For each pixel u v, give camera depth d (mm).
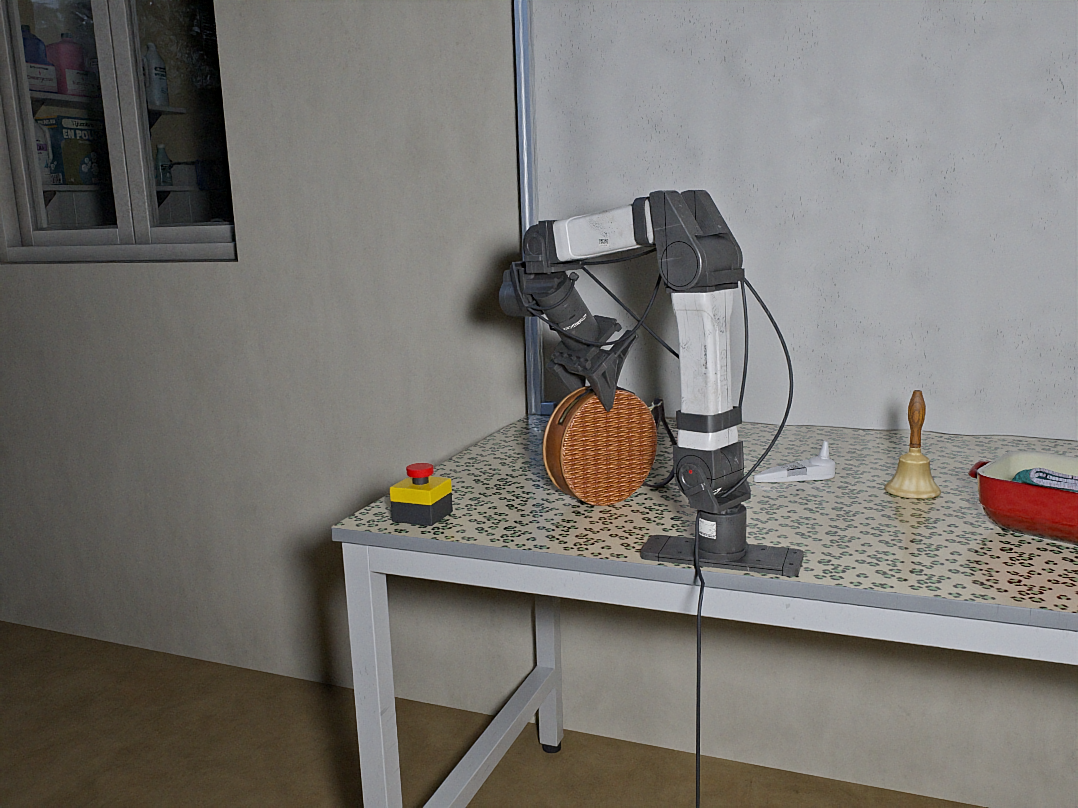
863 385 1806
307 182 2226
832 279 1791
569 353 1347
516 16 1869
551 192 1965
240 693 2492
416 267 2164
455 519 1368
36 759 2214
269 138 2240
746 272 1847
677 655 2120
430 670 2389
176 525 2615
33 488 2803
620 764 2124
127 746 2257
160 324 2486
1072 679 1814
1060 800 1869
